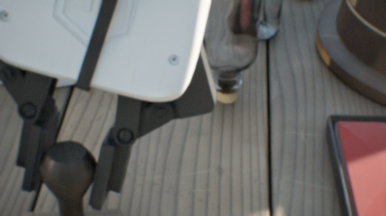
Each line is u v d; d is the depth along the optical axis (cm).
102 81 41.1
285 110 59.7
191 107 43.5
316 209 51.1
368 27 61.5
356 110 59.9
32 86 43.2
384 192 50.3
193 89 43.1
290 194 52.2
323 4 73.3
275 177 53.5
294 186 52.8
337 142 55.3
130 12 39.8
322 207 51.2
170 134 57.1
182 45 40.2
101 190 44.6
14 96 44.1
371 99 61.1
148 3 39.5
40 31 40.6
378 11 60.4
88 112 59.0
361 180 51.2
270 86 62.4
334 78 63.4
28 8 40.3
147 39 40.2
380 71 61.2
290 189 52.6
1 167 53.7
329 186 52.9
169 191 52.1
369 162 52.7
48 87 43.4
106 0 39.2
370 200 49.7
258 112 59.4
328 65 64.3
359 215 48.6
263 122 58.5
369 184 50.9
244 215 50.5
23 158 45.3
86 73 40.9
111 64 40.7
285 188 52.6
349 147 53.9
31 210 50.8
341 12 65.9
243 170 54.0
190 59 40.6
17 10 40.4
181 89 41.2
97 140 56.3
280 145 56.3
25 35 40.8
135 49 40.4
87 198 51.4
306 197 52.0
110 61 40.7
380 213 48.7
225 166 54.3
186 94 43.2
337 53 63.6
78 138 56.4
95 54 40.4
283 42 67.7
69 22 40.2
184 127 57.8
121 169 44.9
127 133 43.7
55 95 60.6
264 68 64.4
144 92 41.1
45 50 40.9
